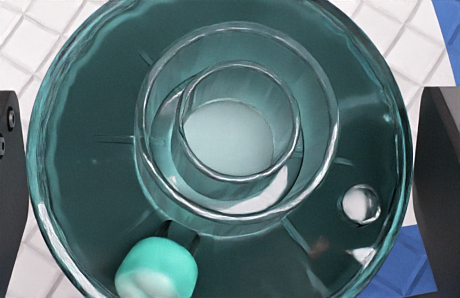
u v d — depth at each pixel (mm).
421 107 145
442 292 132
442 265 132
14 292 407
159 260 130
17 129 143
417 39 434
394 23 436
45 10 442
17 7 443
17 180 143
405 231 410
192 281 133
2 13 442
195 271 134
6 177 135
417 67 430
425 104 142
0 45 438
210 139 151
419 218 147
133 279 131
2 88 432
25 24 440
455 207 124
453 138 127
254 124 152
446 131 129
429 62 431
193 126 151
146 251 132
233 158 151
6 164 135
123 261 134
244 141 151
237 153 151
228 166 151
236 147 151
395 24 436
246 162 151
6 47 438
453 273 125
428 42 433
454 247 125
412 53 432
